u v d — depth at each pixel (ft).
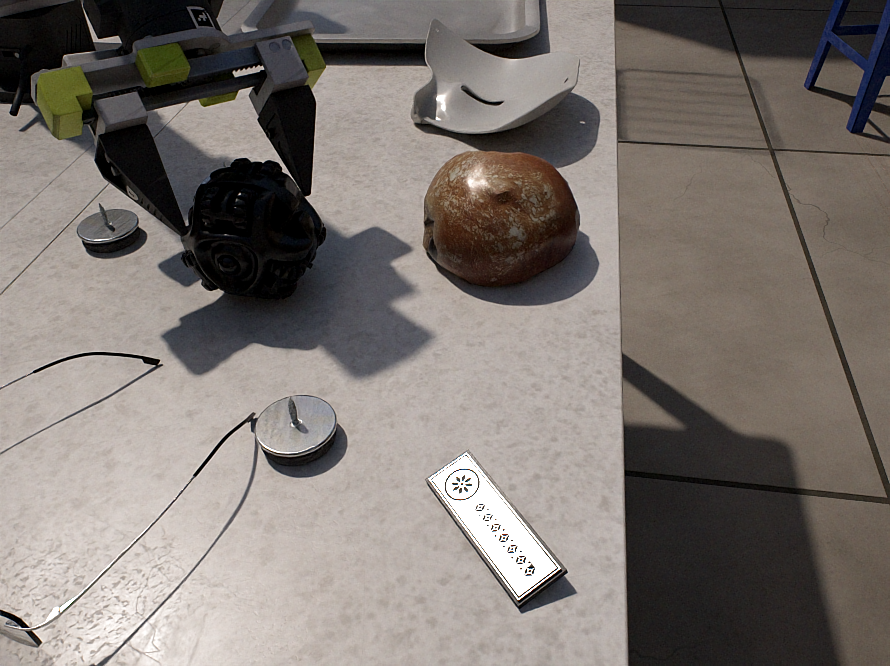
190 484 1.179
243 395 1.324
